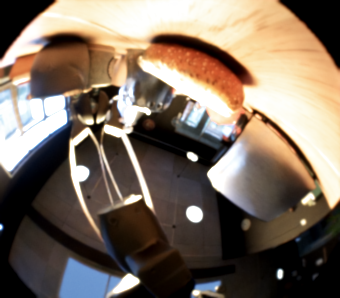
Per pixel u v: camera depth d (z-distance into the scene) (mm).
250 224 2117
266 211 188
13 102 534
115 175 3277
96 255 1273
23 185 1139
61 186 2220
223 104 56
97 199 2515
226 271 1603
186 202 3497
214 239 2738
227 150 224
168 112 4052
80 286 772
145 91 142
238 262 2181
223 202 3580
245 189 197
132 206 96
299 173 117
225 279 1710
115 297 57
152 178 3741
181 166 4723
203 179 4617
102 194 2676
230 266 1717
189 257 2172
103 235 76
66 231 1560
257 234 1764
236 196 215
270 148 144
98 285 996
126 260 70
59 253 1095
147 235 88
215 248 2507
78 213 2019
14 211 720
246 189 195
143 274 51
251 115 172
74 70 61
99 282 1065
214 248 2502
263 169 162
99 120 113
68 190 2265
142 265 57
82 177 1857
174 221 2857
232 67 51
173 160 4821
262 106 104
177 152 5142
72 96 2130
